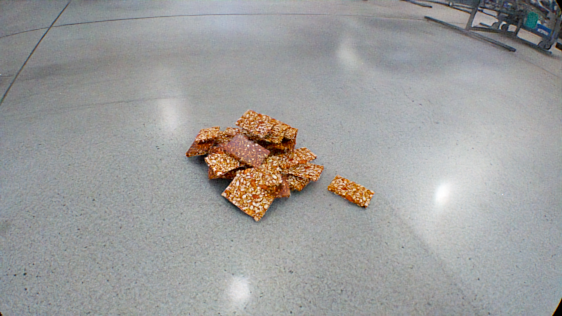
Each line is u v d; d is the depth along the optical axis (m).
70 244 0.377
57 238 0.381
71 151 0.542
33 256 0.351
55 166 0.502
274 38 1.359
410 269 0.404
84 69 0.876
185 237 0.414
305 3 2.460
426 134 0.739
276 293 0.359
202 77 0.894
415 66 1.241
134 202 0.456
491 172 0.627
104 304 0.319
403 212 0.499
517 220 0.503
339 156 0.618
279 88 0.882
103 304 0.319
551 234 0.476
